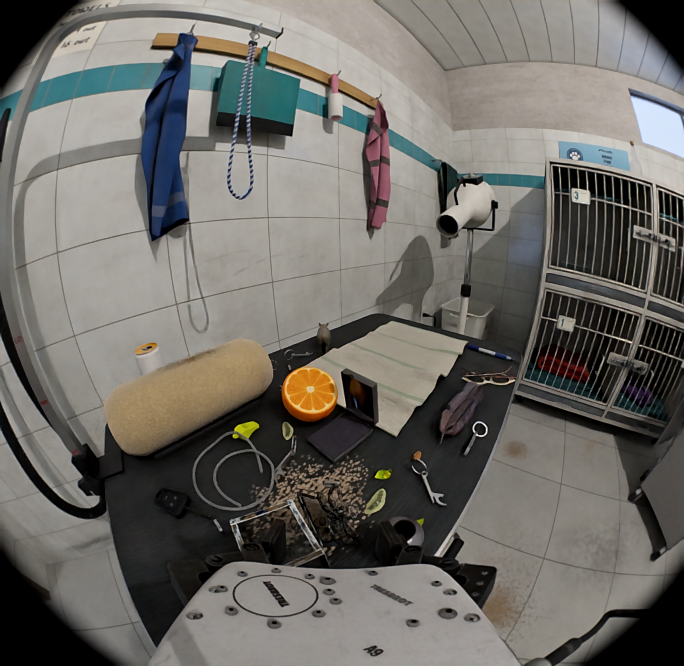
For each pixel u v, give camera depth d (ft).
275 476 0.930
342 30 1.765
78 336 1.034
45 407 0.429
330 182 2.543
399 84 2.898
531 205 4.196
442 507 0.765
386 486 0.906
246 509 0.755
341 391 1.598
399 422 1.288
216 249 1.834
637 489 1.018
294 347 2.271
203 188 1.581
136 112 0.868
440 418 1.191
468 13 1.549
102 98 0.559
